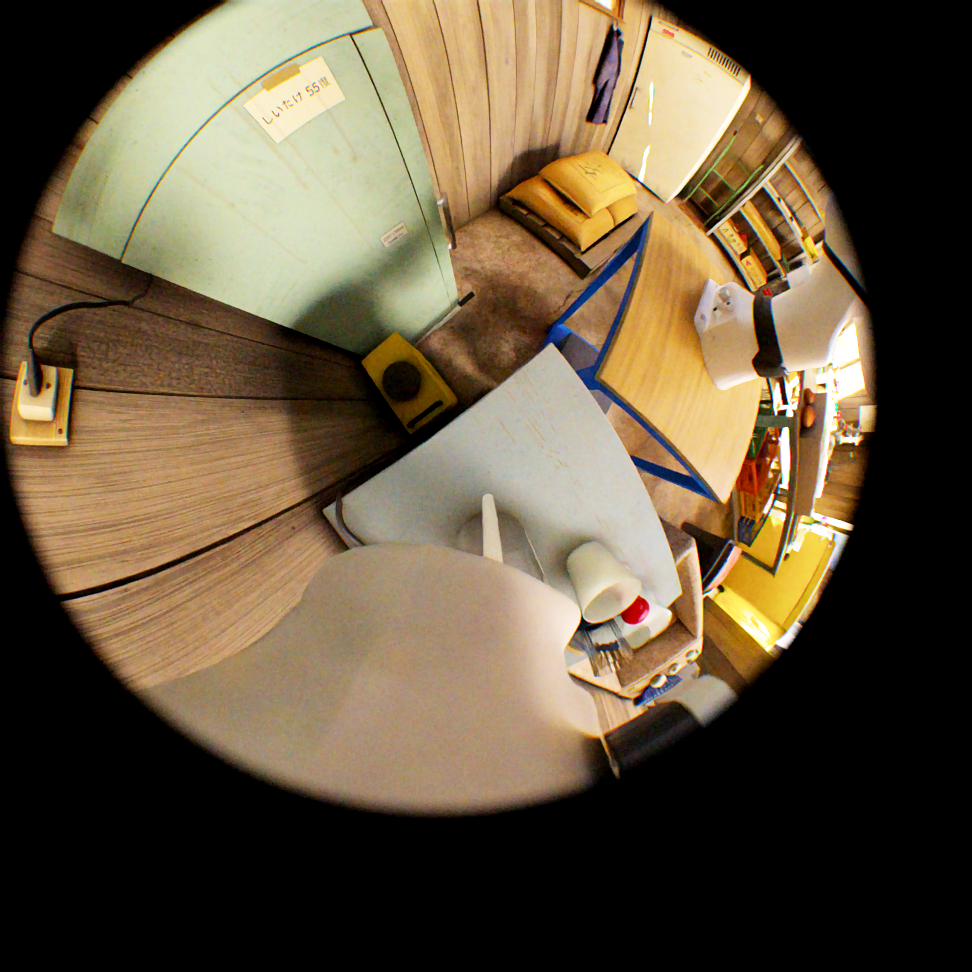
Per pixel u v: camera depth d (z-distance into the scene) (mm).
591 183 616
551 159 876
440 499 226
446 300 896
